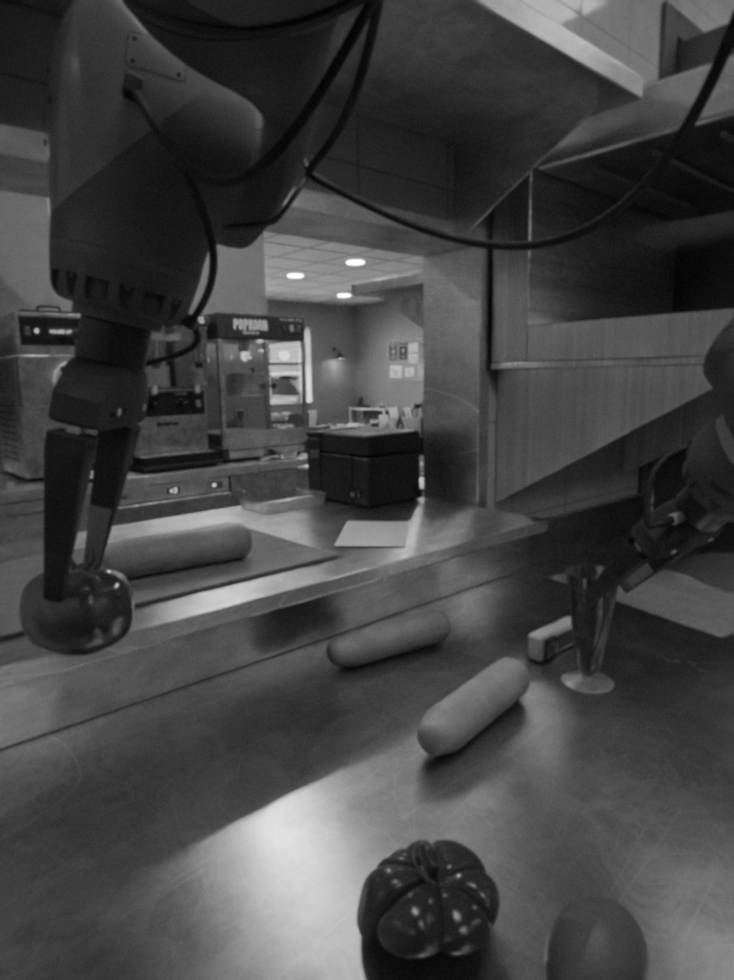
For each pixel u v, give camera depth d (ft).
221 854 1.741
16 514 7.686
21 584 2.560
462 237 1.349
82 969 1.396
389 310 37.252
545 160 3.503
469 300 3.893
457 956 1.418
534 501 4.491
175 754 2.217
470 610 3.552
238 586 2.548
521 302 3.717
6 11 2.099
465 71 2.659
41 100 2.202
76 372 1.447
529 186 3.581
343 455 4.129
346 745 2.259
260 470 10.005
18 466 8.620
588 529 4.775
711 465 1.839
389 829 1.830
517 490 4.028
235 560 2.861
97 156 1.293
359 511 3.955
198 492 9.379
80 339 1.489
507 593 3.821
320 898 1.587
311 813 1.904
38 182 2.449
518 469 4.002
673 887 1.598
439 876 1.456
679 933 1.463
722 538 5.235
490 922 1.399
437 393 4.184
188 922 1.519
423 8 2.194
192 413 9.854
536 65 2.612
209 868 1.691
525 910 1.539
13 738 2.275
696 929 1.473
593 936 1.249
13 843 1.788
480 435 3.988
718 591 3.636
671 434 4.934
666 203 4.262
